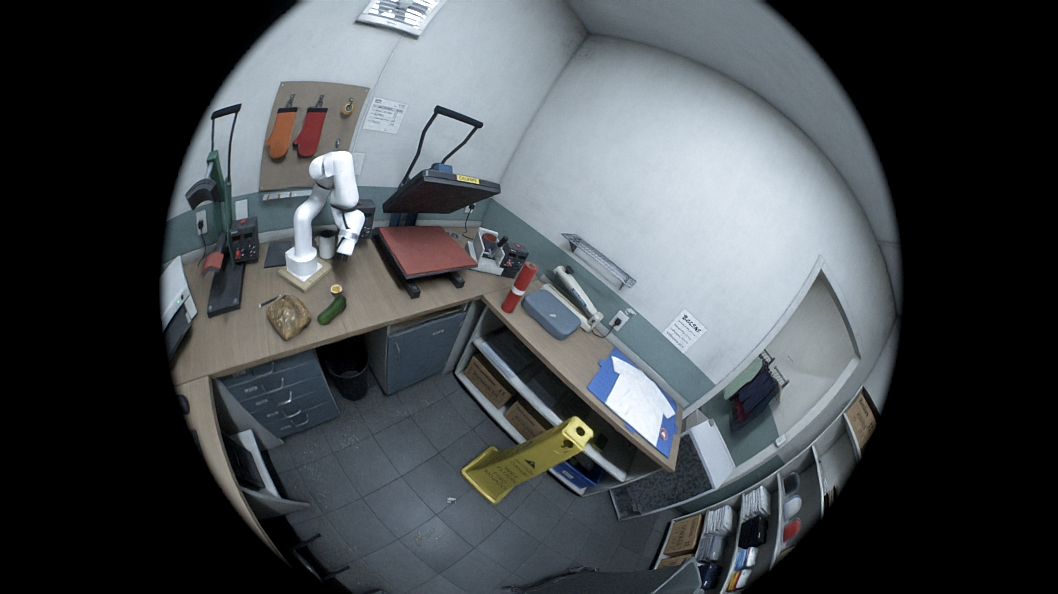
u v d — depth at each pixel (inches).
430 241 41.17
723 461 33.18
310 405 25.09
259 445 13.47
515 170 61.24
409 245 36.87
